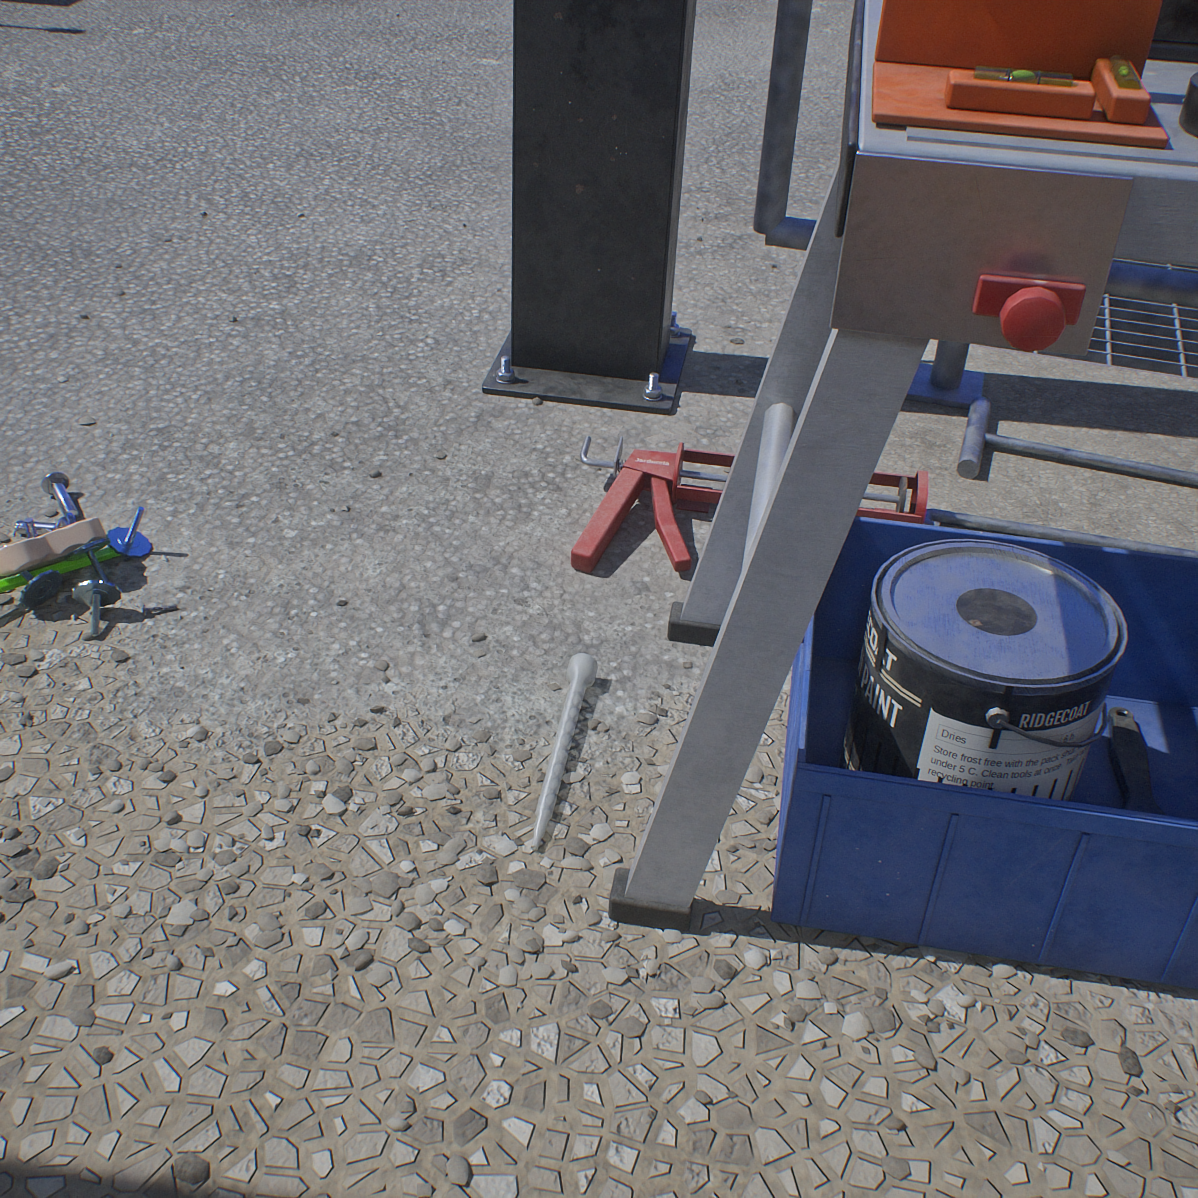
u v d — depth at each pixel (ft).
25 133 6.742
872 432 2.116
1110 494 4.323
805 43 4.348
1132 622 3.312
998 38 2.044
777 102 4.437
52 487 4.031
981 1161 2.430
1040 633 2.782
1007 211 1.841
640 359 4.730
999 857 2.610
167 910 2.812
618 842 3.024
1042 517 4.195
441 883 2.896
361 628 3.614
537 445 4.436
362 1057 2.554
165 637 3.552
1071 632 2.789
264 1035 2.585
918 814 2.584
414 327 5.118
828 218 2.919
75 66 7.707
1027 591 2.902
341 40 8.373
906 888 2.699
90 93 7.310
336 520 4.031
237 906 2.835
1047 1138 2.472
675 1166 2.399
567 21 4.134
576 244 4.533
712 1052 2.592
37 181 6.210
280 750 3.222
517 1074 2.537
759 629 2.367
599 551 3.859
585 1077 2.537
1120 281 4.444
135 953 2.728
